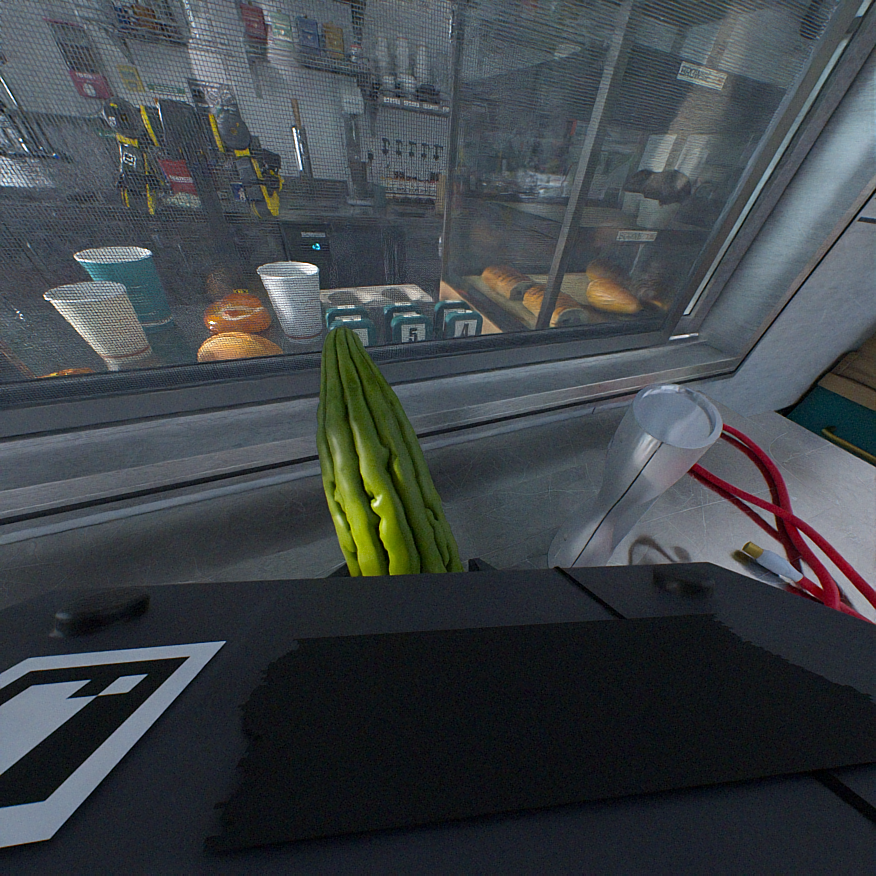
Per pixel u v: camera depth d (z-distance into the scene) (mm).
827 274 456
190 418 241
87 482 201
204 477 231
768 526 292
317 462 263
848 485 343
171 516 278
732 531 284
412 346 297
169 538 264
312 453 255
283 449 242
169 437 229
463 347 305
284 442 238
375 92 1708
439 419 285
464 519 270
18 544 250
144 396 223
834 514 310
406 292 679
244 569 224
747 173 298
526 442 392
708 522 289
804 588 249
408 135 1969
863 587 241
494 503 285
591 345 365
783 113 270
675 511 296
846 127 302
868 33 269
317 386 268
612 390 360
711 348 438
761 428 411
